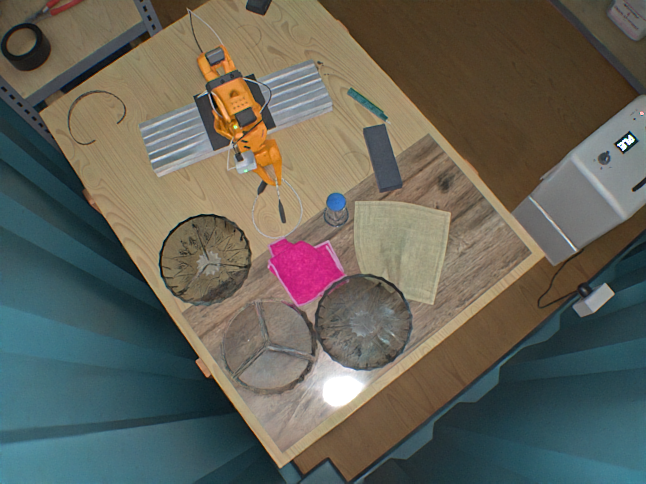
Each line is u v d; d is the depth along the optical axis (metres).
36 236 0.979
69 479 0.476
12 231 0.901
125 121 1.263
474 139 2.064
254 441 1.459
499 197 2.008
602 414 0.746
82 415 0.688
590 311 1.424
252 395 1.114
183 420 0.977
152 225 1.201
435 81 2.124
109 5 1.392
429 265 1.182
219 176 1.230
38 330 0.676
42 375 0.657
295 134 1.257
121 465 0.602
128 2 1.394
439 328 1.151
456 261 1.186
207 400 1.473
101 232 1.680
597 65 2.156
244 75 1.294
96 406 0.751
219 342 1.140
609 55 2.073
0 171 0.925
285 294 1.166
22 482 0.407
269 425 1.100
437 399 1.831
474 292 1.170
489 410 1.305
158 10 2.200
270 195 1.220
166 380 1.218
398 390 1.838
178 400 1.194
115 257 1.426
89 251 1.205
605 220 1.485
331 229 1.201
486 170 2.034
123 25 1.375
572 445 0.727
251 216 1.208
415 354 1.138
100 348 0.873
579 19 2.093
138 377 1.036
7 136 1.143
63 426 0.608
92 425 0.669
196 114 1.223
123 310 1.123
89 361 0.837
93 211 1.606
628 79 2.067
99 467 0.549
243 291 1.166
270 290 1.168
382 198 1.220
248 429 1.505
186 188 1.223
